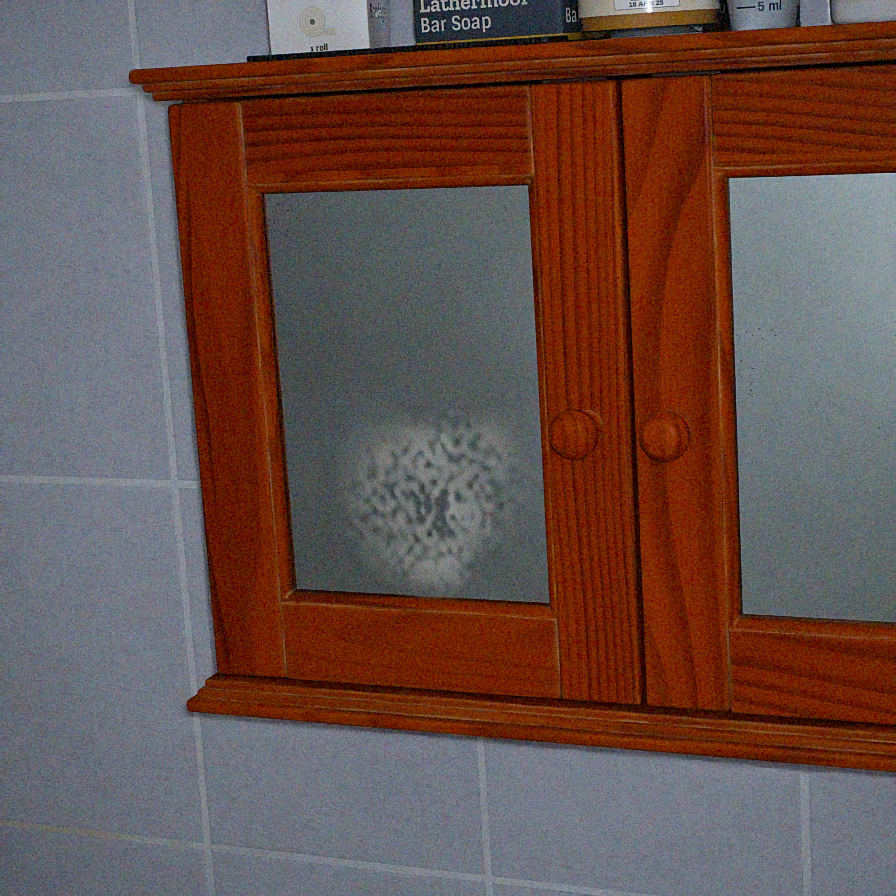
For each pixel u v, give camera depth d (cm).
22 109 125.5
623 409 98.8
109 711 132.9
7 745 137.0
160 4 120.0
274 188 104.2
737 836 116.7
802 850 115.4
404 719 106.2
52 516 131.4
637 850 119.5
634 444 99.8
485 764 122.5
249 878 131.3
